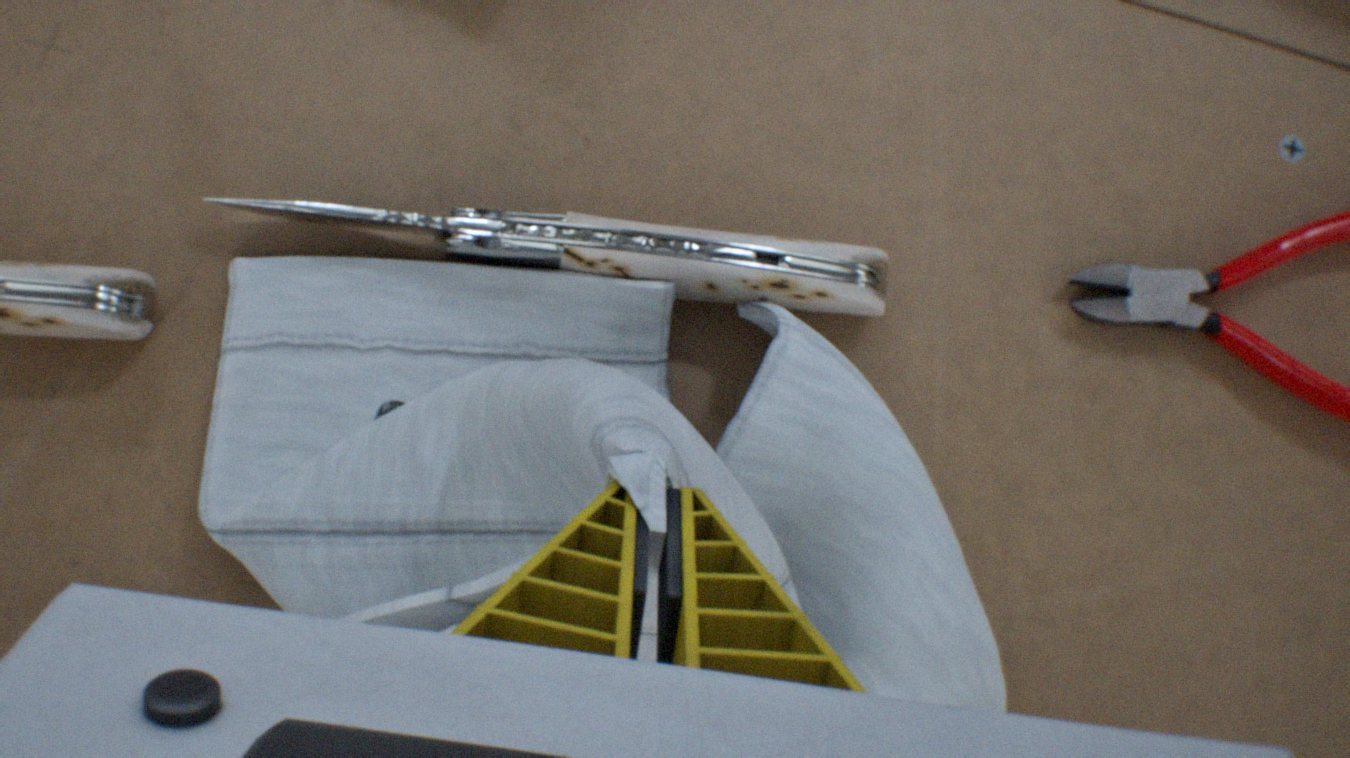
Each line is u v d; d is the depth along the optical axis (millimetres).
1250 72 376
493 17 361
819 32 368
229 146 350
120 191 346
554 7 363
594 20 363
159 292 342
